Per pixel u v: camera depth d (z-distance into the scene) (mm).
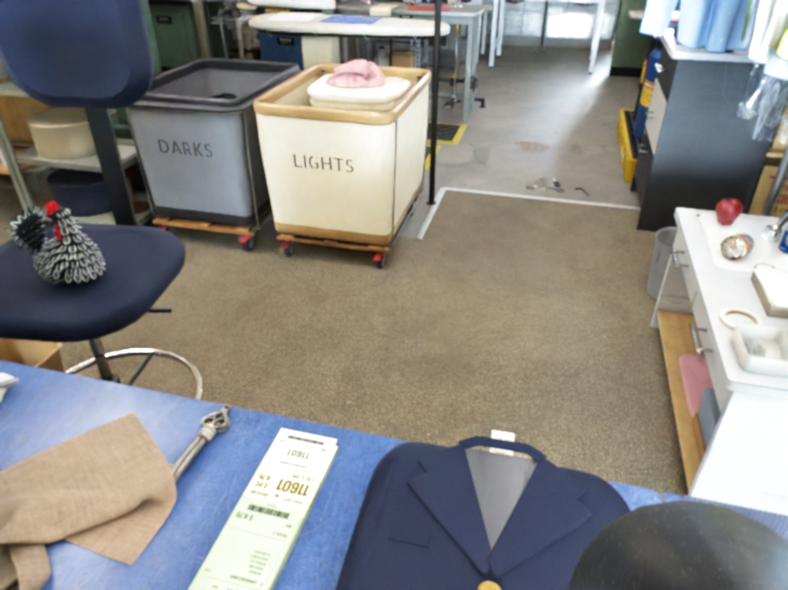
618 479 1790
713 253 1889
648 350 2307
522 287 2689
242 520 670
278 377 2179
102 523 672
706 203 2996
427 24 3157
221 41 5757
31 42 1318
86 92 1366
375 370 2211
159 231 1517
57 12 1276
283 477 720
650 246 3010
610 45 7054
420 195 3227
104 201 3109
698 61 2675
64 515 675
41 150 2929
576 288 2681
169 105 2591
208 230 3167
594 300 2600
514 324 2452
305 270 2818
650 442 1912
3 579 613
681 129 2843
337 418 2005
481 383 2150
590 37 7055
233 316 2504
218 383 2153
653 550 272
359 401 2073
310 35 3257
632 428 1964
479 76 6004
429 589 568
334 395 2099
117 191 1554
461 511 636
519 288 2682
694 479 1607
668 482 1780
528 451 702
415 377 2178
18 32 1310
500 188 3629
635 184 3570
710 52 2641
